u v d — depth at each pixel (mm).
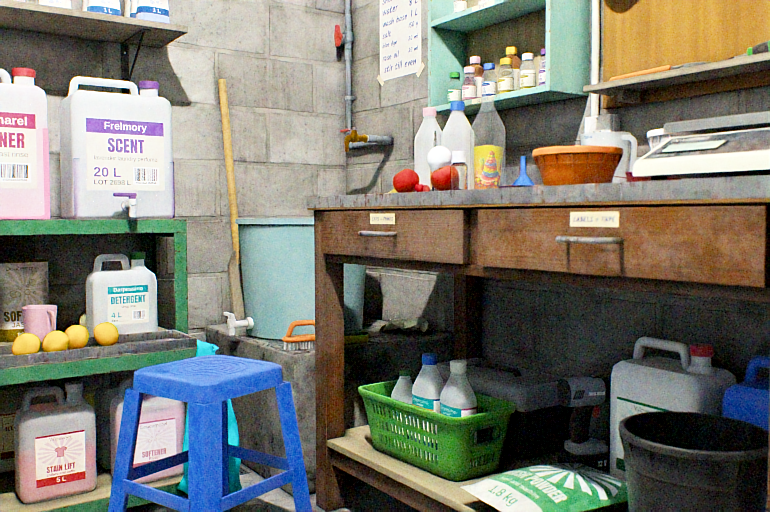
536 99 2032
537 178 2101
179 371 1723
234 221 2621
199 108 2620
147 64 2511
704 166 1160
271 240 2293
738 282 1037
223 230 2687
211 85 2642
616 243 1188
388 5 2701
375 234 1708
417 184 1713
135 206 2118
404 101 2639
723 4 1634
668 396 1514
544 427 1875
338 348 2032
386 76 2724
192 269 2626
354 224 1848
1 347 1967
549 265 1323
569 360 2050
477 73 2246
